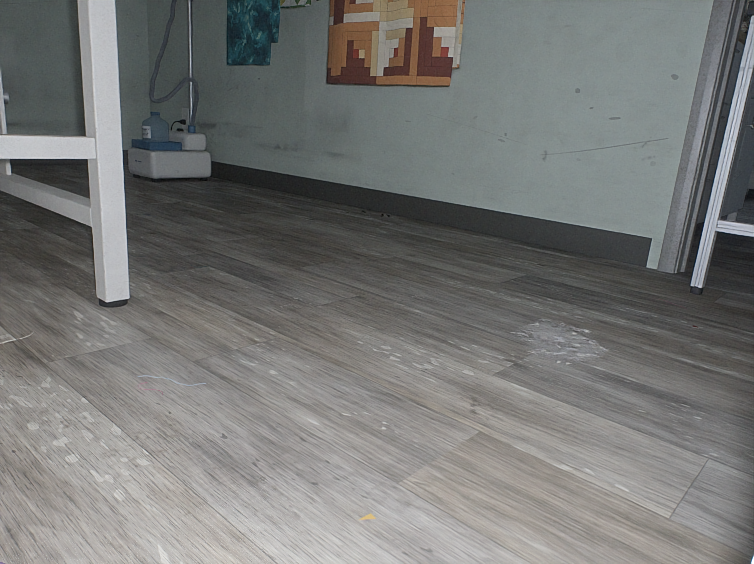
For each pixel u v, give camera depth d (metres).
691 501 0.681
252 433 0.757
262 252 1.744
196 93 3.199
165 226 2.017
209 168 3.351
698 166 1.782
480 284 1.566
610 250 2.001
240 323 1.146
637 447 0.792
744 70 1.474
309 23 2.813
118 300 1.191
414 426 0.804
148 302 1.229
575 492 0.682
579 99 1.994
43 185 1.396
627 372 1.046
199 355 0.984
